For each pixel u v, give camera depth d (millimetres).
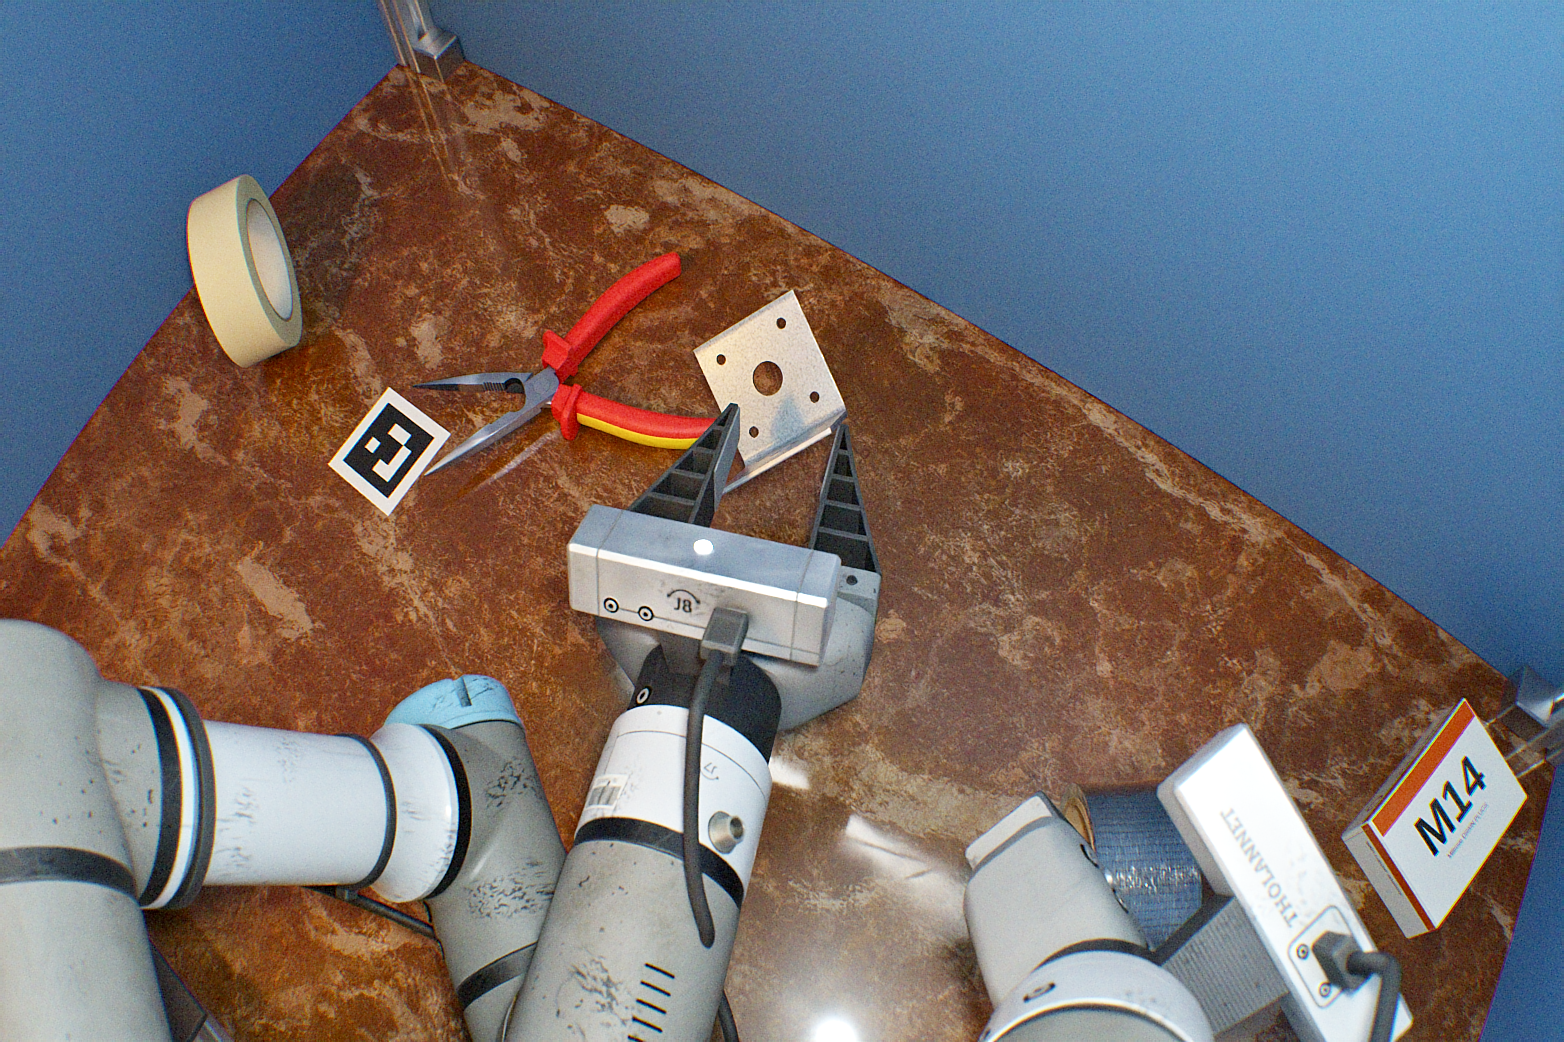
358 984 495
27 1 450
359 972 497
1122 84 438
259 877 301
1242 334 502
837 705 406
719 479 462
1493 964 461
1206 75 404
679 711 350
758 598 327
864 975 491
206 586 593
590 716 552
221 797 281
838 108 572
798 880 512
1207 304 504
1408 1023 213
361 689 562
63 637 241
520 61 731
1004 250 575
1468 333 398
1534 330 367
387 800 344
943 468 604
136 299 651
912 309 651
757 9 548
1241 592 563
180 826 260
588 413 606
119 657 575
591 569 337
